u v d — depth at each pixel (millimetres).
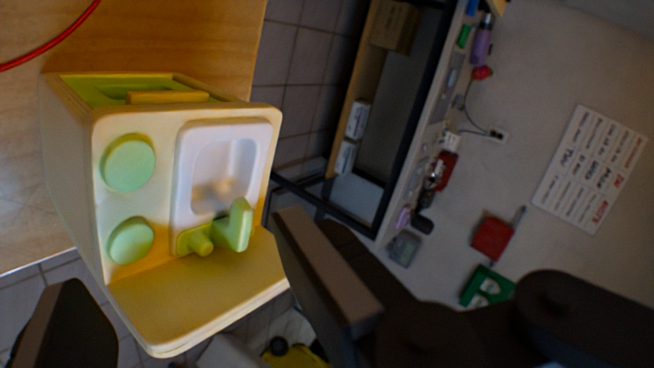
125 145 85
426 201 1715
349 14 1715
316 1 1460
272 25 1325
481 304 1814
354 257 58
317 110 1915
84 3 121
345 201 2292
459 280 1936
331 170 1868
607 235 1366
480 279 1768
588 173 1365
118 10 136
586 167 1365
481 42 1208
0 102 107
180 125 102
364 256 58
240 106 123
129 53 153
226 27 197
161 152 100
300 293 64
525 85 1450
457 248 1895
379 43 1516
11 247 135
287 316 3055
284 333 3215
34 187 137
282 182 1720
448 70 1113
